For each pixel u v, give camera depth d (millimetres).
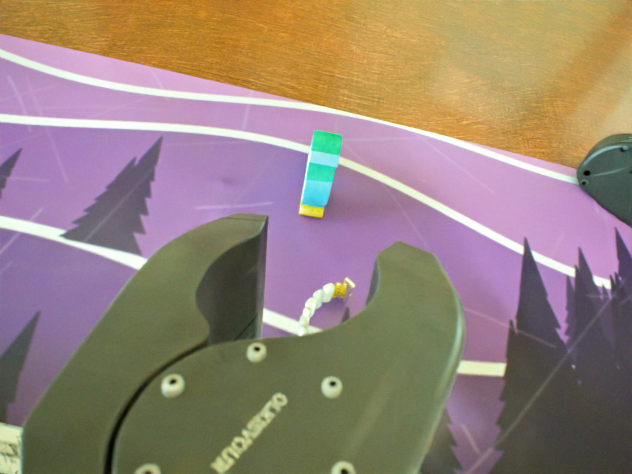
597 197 365
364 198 326
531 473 235
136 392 70
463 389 256
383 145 363
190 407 68
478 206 343
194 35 403
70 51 362
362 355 83
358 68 418
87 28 382
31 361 222
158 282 95
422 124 387
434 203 336
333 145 248
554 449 245
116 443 61
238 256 122
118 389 69
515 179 369
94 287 251
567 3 602
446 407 248
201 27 412
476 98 425
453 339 91
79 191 286
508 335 282
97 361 73
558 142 409
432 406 74
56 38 367
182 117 341
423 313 98
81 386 68
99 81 348
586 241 343
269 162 330
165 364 75
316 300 250
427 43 468
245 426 66
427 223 323
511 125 411
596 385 272
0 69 336
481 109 416
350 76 408
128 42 381
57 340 231
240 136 340
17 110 316
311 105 376
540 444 245
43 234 264
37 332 231
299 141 348
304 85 389
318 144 247
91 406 65
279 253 286
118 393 68
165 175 306
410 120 387
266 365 77
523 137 403
